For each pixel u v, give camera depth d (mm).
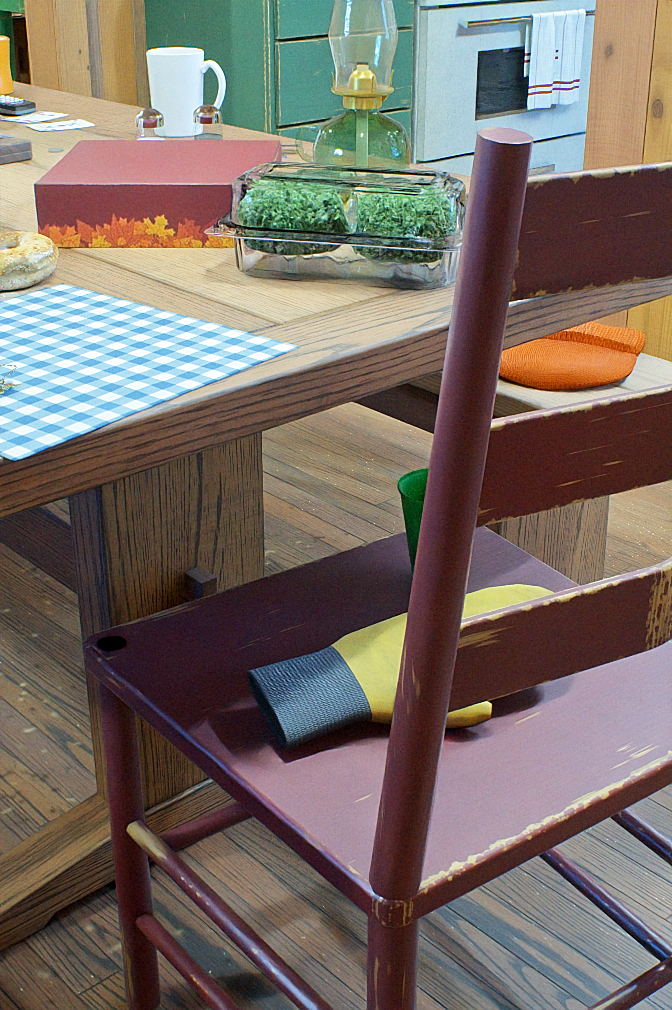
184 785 1591
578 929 1502
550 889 1562
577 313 1199
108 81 4120
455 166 4353
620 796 1019
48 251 1176
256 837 1647
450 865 937
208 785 1612
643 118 3011
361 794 1009
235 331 1056
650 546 2357
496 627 835
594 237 701
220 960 1459
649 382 1836
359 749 1061
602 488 804
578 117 4704
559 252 694
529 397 1781
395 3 3977
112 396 927
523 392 1798
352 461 2692
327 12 3812
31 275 1160
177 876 1214
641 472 814
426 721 821
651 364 1903
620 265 717
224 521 1492
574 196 684
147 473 1392
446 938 1490
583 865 1601
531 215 677
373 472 2644
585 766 1041
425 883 920
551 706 1116
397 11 3994
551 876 1583
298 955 1466
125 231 1284
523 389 1808
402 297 1143
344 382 1020
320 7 3789
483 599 1160
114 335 1048
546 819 982
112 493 1369
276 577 1318
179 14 3993
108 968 1447
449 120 4262
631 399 786
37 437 859
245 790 1022
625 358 1869
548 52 4374
